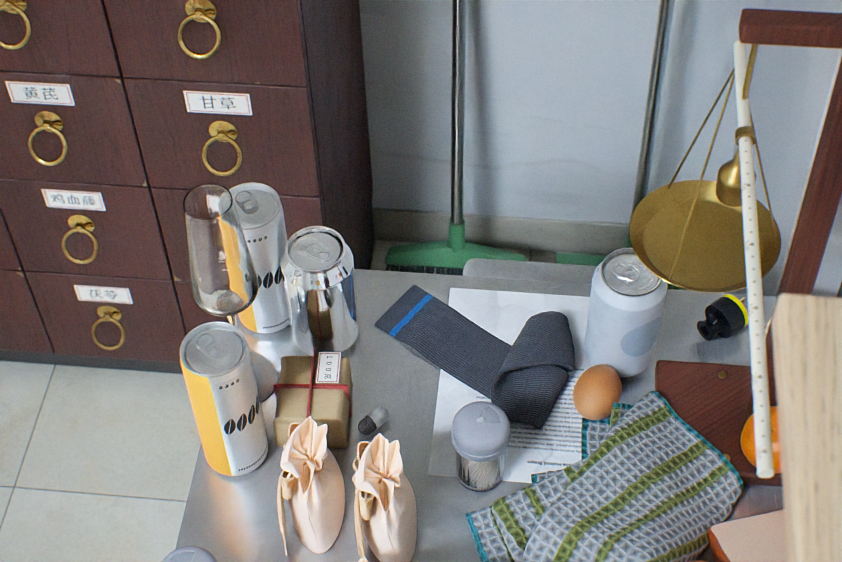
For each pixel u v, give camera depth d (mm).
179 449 2270
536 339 1290
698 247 1150
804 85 1682
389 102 2292
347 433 1261
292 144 1819
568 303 1353
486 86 2242
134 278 2075
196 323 2143
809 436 598
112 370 2376
